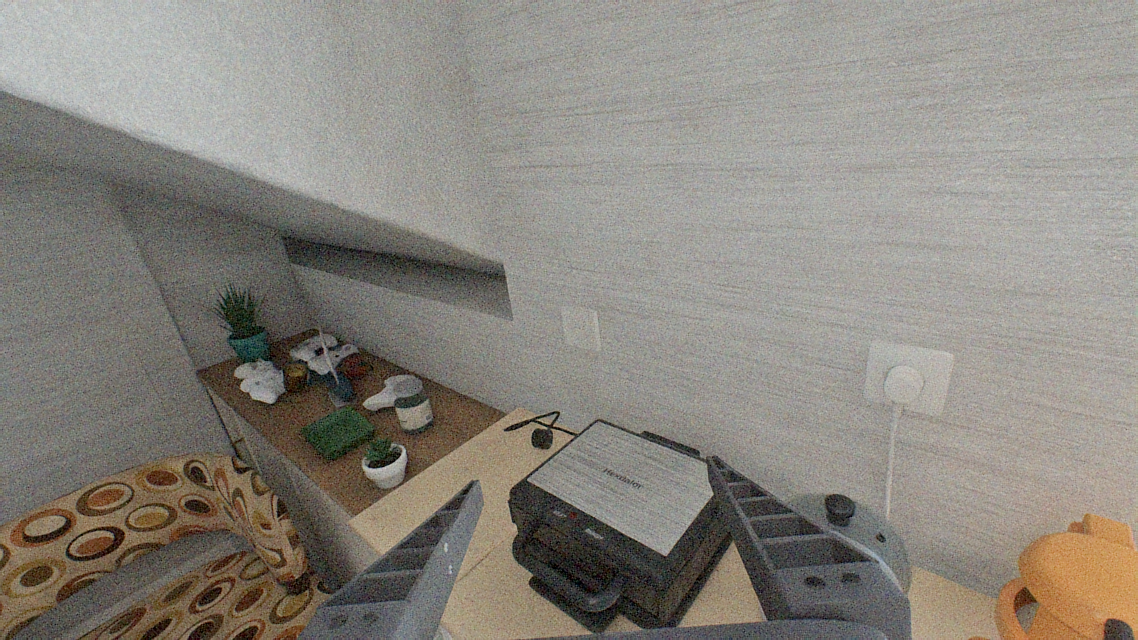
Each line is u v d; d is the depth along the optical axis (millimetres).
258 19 642
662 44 651
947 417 593
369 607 129
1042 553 399
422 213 873
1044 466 547
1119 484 511
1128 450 496
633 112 715
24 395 1420
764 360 724
